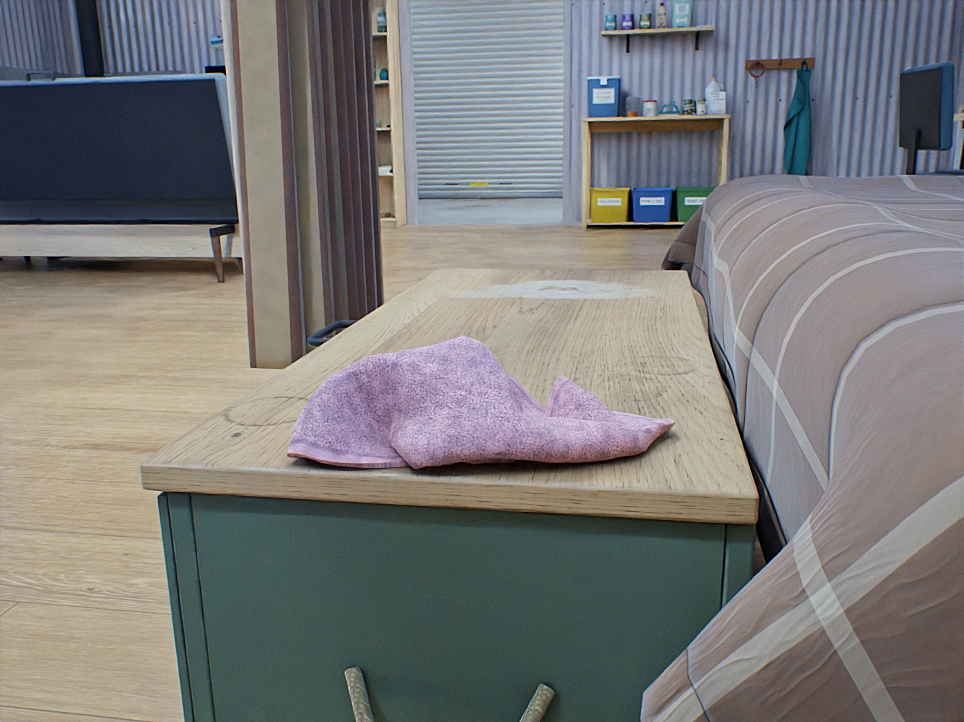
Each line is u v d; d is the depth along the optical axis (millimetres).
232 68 1860
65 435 2059
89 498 1687
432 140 9982
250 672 633
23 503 1669
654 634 567
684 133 6509
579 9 6410
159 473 594
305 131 1895
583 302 1140
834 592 328
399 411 594
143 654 1165
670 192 6247
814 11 6135
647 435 598
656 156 6573
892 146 6265
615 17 6275
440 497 561
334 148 2071
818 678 331
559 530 560
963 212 975
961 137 5006
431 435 558
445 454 550
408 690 612
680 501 532
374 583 595
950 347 356
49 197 4373
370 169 2265
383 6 6632
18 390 2450
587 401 611
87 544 1491
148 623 1241
